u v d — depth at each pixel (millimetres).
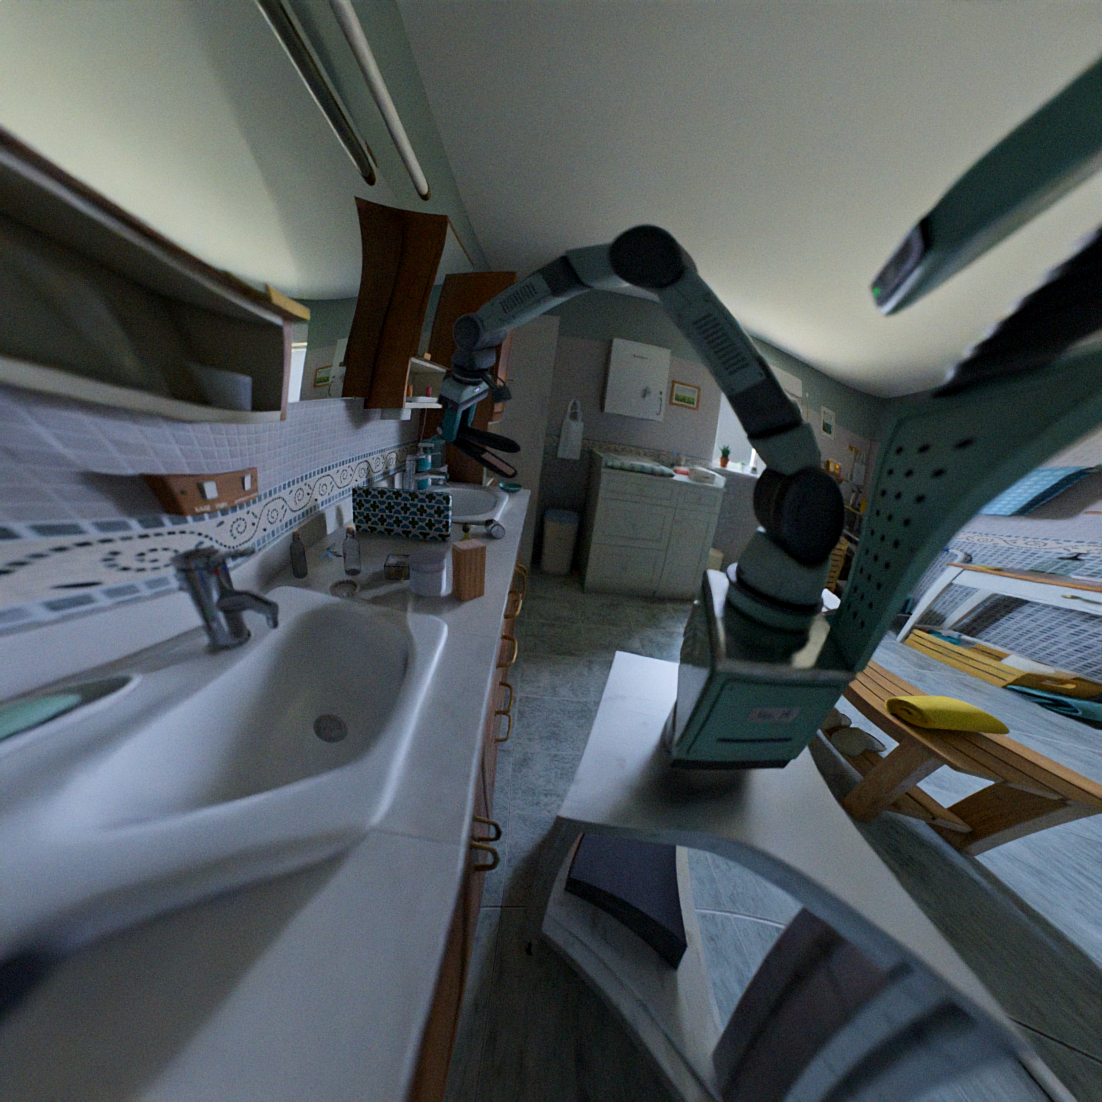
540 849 805
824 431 2853
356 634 543
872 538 298
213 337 366
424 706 403
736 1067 459
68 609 322
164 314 355
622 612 2477
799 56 789
